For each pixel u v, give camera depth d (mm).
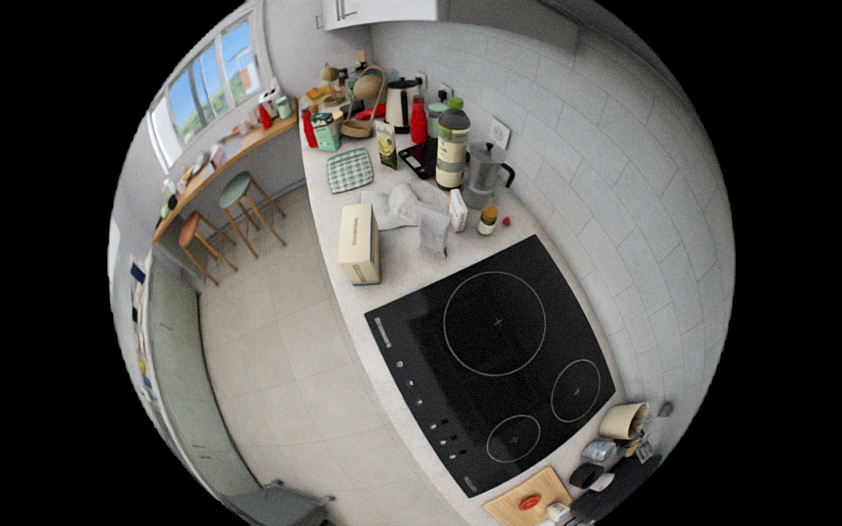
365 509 783
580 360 487
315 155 851
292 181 1924
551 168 530
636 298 375
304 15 564
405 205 672
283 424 1093
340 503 790
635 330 385
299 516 371
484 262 620
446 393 478
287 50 813
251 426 1027
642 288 349
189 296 1273
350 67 1194
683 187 152
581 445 362
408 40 734
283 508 384
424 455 408
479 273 606
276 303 1499
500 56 426
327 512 640
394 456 1055
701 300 133
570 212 535
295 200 1925
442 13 150
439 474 378
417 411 459
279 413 1131
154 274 742
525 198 699
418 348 527
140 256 694
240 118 1073
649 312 330
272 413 1121
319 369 1309
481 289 587
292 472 886
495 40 388
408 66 902
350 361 1342
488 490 334
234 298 1503
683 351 180
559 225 598
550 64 312
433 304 573
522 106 496
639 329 369
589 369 471
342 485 898
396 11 196
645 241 314
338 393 1244
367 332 549
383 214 688
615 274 438
